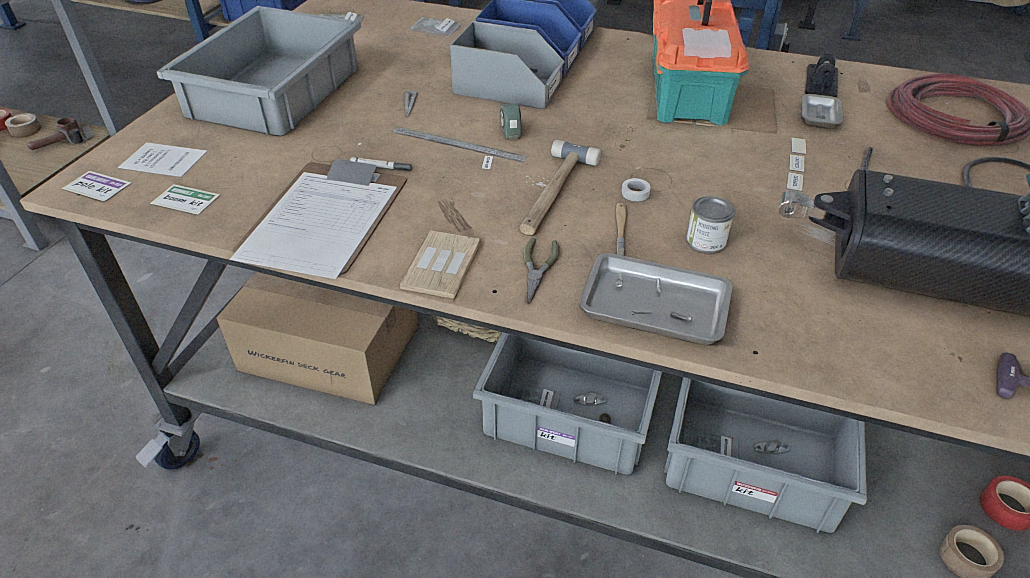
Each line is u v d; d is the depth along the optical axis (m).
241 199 1.476
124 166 1.560
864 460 1.533
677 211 1.455
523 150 1.619
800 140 1.652
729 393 1.794
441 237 1.371
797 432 1.786
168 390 1.879
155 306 2.565
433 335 2.027
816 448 1.752
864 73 1.900
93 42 4.135
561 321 1.225
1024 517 1.576
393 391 1.879
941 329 1.216
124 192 1.491
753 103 1.773
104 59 3.980
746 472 1.528
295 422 1.806
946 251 1.169
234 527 1.946
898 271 1.212
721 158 1.599
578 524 1.651
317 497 2.012
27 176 2.799
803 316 1.237
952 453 1.751
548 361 1.936
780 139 1.658
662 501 1.649
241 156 1.594
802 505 1.561
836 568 1.537
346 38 1.790
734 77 1.594
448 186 1.515
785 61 1.951
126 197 1.479
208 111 1.675
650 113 1.735
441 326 2.053
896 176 1.284
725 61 1.573
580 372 1.920
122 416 2.213
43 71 3.869
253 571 1.857
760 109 1.751
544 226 1.417
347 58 1.842
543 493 1.662
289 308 1.817
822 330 1.213
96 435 2.162
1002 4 4.013
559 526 1.951
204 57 1.737
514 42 1.828
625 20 4.418
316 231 1.394
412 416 1.821
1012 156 1.608
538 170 1.561
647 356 1.182
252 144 1.630
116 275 1.649
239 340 1.825
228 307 1.819
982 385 1.128
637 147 1.631
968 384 1.129
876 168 1.572
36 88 3.731
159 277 2.678
